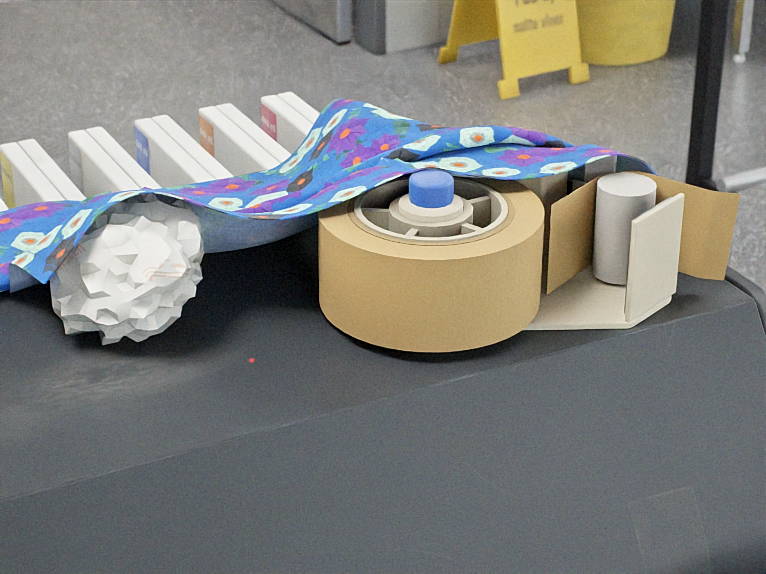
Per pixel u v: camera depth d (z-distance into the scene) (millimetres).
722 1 3458
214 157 1290
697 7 5659
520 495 842
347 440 814
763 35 5426
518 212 872
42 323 888
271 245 967
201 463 786
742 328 907
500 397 848
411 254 831
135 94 4976
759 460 896
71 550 758
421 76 5107
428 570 817
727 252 910
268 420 807
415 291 835
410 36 5294
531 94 4984
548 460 851
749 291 922
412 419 828
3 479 764
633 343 881
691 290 921
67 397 825
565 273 911
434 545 821
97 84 5044
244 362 854
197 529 780
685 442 882
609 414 868
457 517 828
